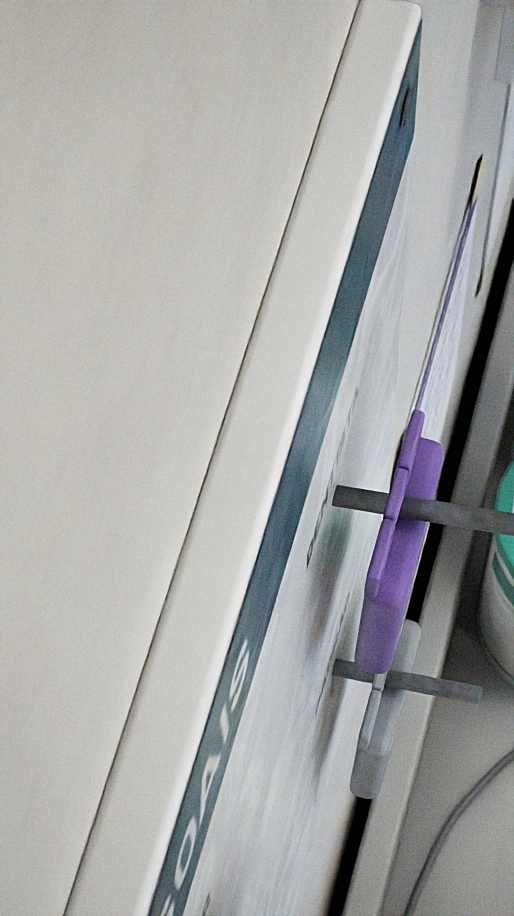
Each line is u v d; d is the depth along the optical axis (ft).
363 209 1.067
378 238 1.169
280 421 0.998
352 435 1.303
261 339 1.020
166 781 0.915
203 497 0.981
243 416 1.000
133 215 0.702
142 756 0.921
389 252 1.254
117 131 0.651
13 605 0.666
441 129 1.850
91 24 0.590
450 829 3.331
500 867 3.308
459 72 1.896
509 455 3.652
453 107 1.923
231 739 1.044
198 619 0.951
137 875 0.896
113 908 0.890
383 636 1.316
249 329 1.018
